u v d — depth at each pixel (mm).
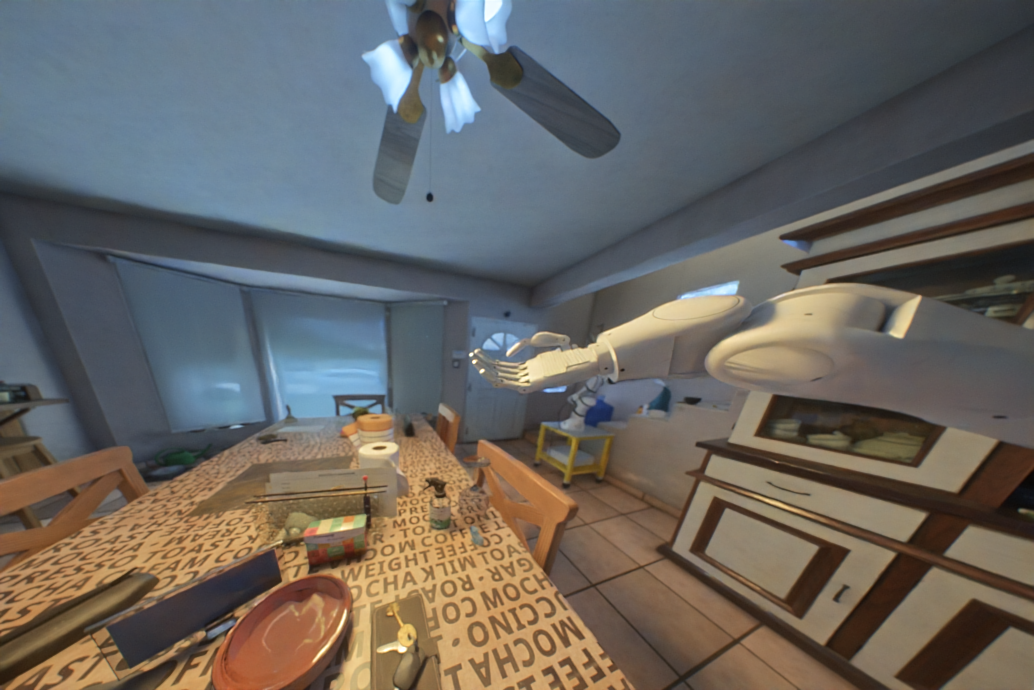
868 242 712
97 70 761
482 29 449
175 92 817
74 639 311
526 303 2648
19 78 791
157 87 804
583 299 2884
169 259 1670
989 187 564
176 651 307
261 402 2509
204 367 2113
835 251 743
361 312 2588
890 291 163
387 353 2843
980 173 550
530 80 589
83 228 1486
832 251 769
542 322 2789
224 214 1495
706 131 886
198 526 536
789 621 853
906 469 665
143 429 1935
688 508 1144
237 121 909
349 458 949
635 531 1410
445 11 460
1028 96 602
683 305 227
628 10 597
